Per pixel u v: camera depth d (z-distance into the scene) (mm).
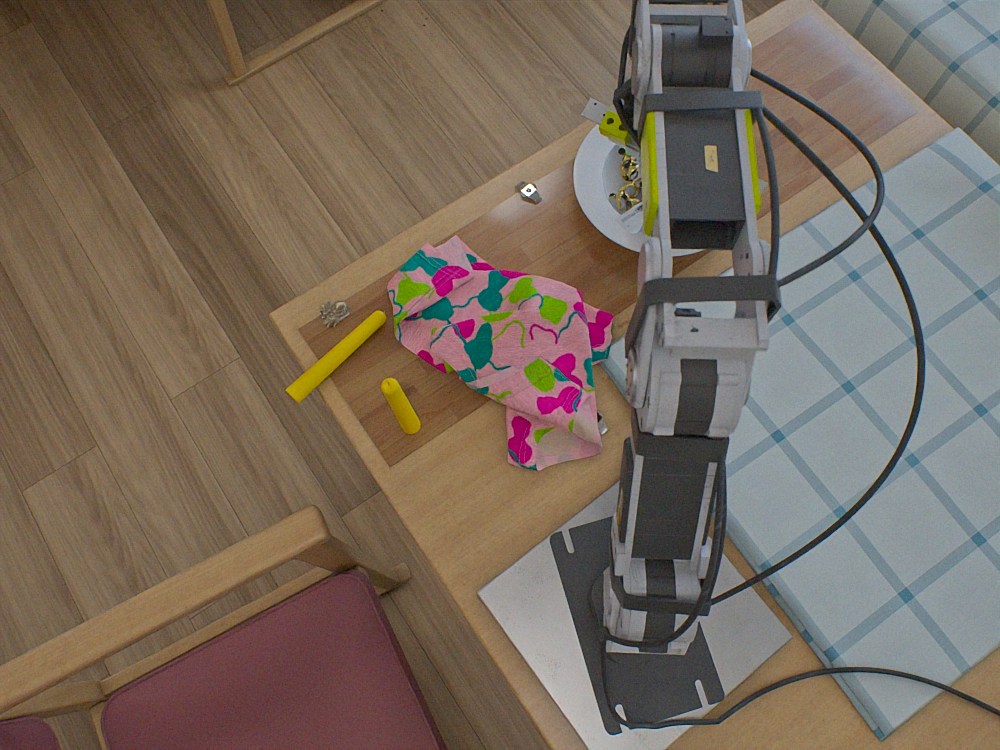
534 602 808
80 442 1659
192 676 1061
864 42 1151
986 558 822
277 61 1999
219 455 1644
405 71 1985
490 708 1465
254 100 1961
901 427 870
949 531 832
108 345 1736
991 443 862
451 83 1969
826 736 771
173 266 1802
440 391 902
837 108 1029
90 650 863
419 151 1900
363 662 1063
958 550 825
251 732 1028
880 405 879
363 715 1037
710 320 463
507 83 1966
